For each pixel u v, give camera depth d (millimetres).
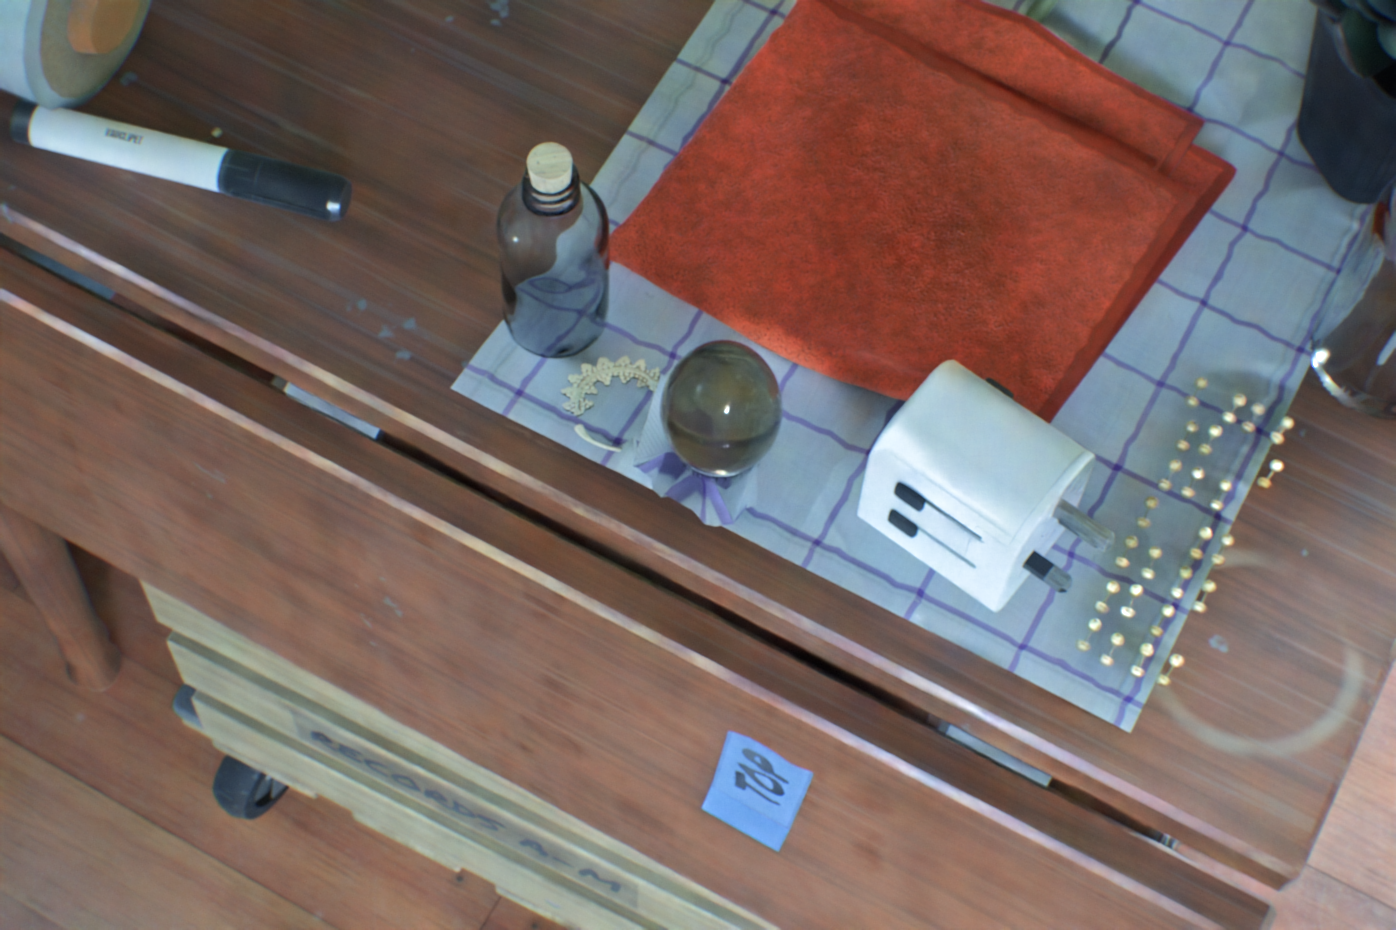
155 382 864
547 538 835
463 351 845
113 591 1603
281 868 1513
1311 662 800
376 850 1522
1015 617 802
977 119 894
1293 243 884
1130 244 870
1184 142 898
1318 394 852
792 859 935
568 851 1236
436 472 847
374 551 891
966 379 780
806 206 869
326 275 858
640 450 820
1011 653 795
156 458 934
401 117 895
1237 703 791
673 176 867
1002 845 808
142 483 969
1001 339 846
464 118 896
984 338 845
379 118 894
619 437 828
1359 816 1563
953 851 837
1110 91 909
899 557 811
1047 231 869
